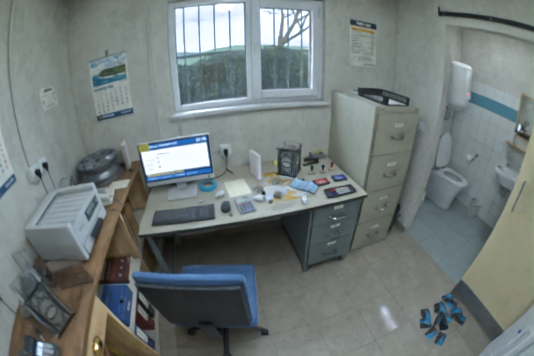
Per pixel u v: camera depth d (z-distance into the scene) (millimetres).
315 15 1523
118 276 1121
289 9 1487
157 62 1375
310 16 1550
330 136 2013
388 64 1857
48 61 835
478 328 967
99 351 467
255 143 1887
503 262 909
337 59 1725
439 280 1531
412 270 1698
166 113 1569
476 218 2152
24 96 654
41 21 622
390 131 1455
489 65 1637
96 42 1131
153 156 1399
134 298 1047
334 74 1782
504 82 1495
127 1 1069
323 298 1578
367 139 1501
